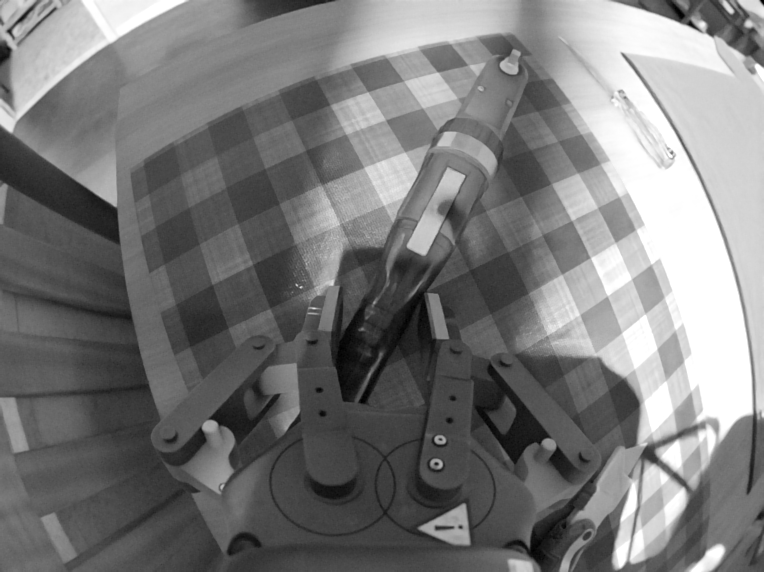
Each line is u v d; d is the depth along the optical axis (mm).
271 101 205
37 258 175
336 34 220
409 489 81
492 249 194
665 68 235
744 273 200
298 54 215
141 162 196
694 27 1440
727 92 249
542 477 92
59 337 204
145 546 175
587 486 167
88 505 158
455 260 192
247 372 111
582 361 186
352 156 200
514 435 114
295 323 184
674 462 175
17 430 126
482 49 220
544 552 154
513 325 188
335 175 198
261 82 210
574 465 87
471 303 189
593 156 208
